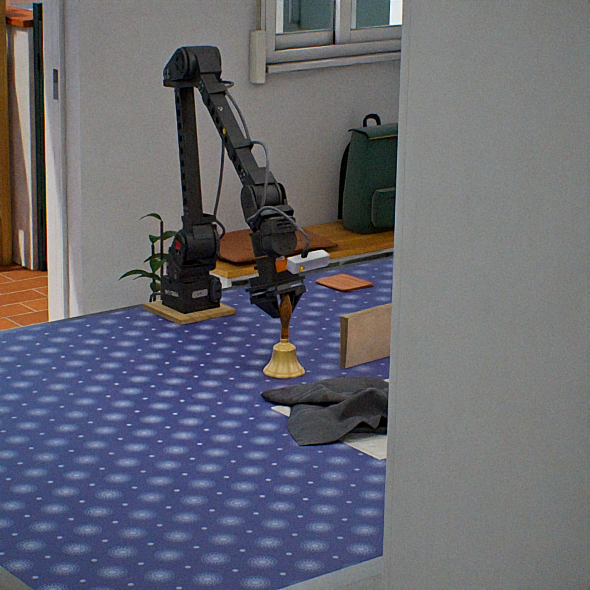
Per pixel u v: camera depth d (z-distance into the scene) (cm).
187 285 381.7
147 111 591.4
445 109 220.3
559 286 209.3
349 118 647.0
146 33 584.1
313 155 640.4
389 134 629.3
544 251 210.4
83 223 585.9
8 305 693.6
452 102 219.1
